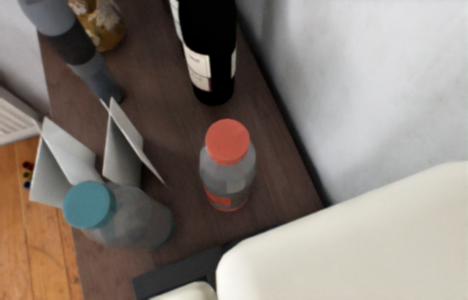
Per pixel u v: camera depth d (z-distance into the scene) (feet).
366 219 0.263
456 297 0.238
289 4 1.335
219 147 0.873
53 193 1.226
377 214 0.265
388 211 0.266
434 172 0.295
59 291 4.052
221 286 0.258
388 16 0.806
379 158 1.061
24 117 3.930
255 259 0.251
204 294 0.522
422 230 0.256
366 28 0.905
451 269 0.246
